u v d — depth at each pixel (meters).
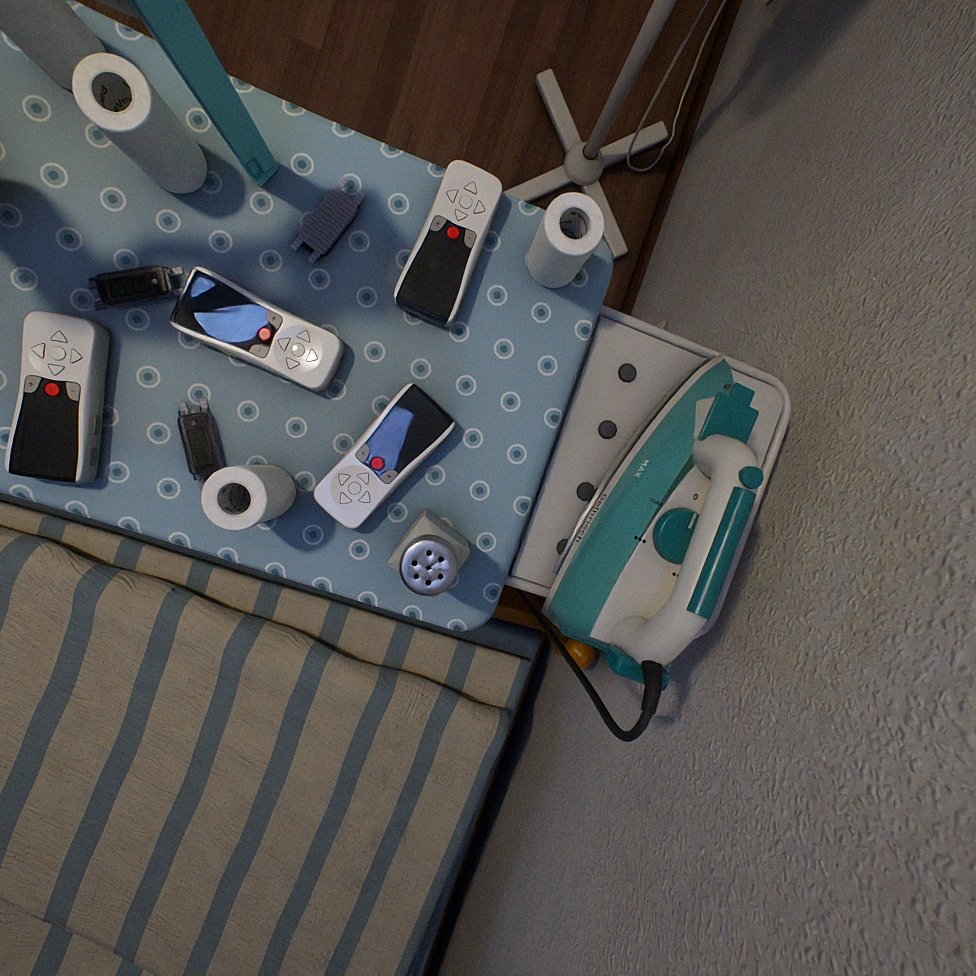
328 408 0.427
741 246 0.794
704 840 0.464
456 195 0.406
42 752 0.747
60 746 0.748
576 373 0.452
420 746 0.804
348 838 0.804
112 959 0.811
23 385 0.383
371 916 0.818
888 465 0.406
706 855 0.456
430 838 0.818
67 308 0.401
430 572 0.349
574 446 0.473
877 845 0.326
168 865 0.778
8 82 0.387
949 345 0.391
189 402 0.415
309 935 0.809
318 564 0.435
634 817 0.576
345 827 0.802
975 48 0.479
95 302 0.402
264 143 0.376
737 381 0.485
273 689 0.772
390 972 0.827
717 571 0.333
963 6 0.515
